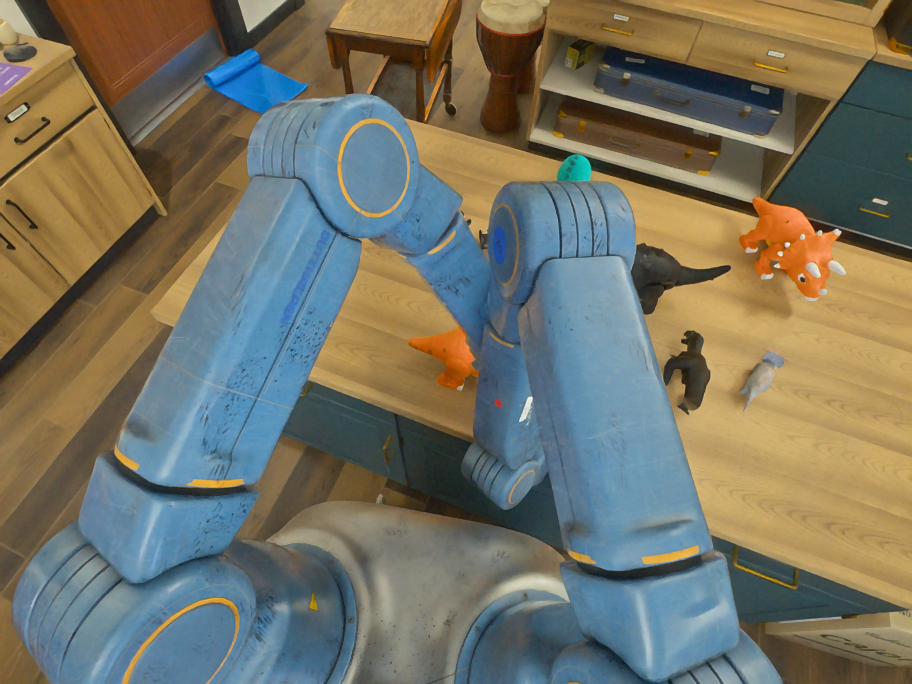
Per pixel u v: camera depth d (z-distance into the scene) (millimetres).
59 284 1992
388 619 466
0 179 1682
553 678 328
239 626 342
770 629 1538
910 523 924
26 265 1843
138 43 2532
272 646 367
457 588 486
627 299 358
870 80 1839
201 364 305
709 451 987
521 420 516
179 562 304
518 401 499
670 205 1340
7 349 1877
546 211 359
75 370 1958
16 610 309
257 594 376
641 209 1329
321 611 419
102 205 2057
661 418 329
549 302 350
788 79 1939
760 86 2198
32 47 1702
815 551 894
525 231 357
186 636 302
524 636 388
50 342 2019
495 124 2758
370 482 1770
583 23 2057
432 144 1439
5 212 1714
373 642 447
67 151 1847
